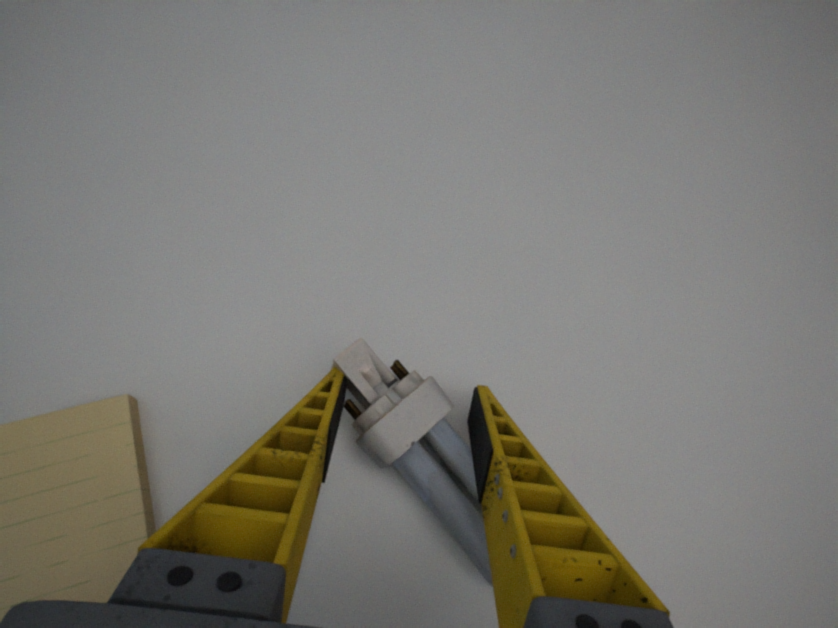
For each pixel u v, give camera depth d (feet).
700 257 0.896
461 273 0.825
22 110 0.830
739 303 0.872
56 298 0.729
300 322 0.762
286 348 0.745
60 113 0.836
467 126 0.934
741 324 0.858
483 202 0.879
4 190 0.777
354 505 0.682
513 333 0.799
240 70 0.914
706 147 0.990
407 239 0.835
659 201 0.928
